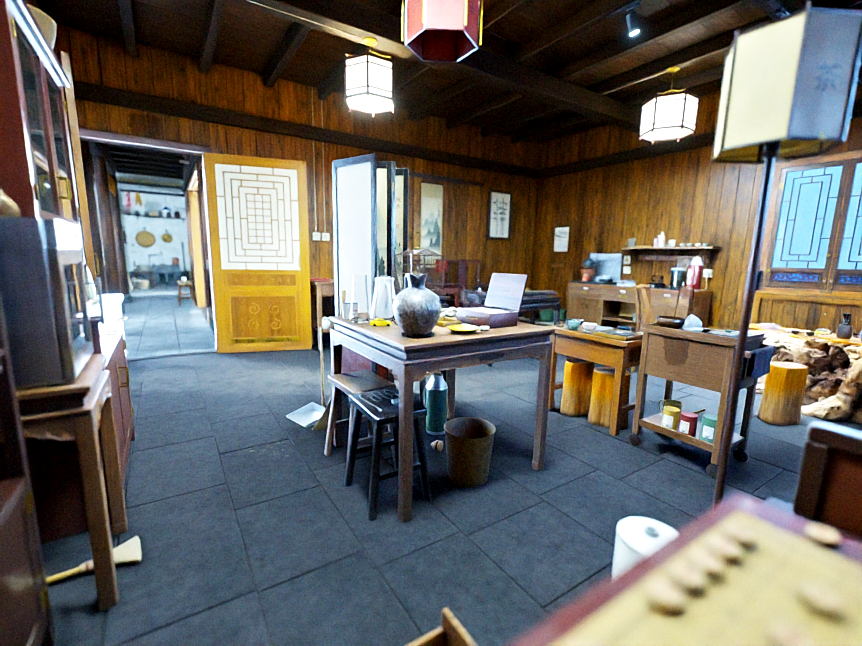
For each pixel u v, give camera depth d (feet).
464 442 6.265
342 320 7.065
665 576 1.585
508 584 4.578
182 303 28.948
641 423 7.905
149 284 43.658
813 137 3.411
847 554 1.830
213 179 13.747
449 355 5.614
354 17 9.492
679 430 7.474
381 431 5.589
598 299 18.029
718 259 15.331
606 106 14.750
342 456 7.410
